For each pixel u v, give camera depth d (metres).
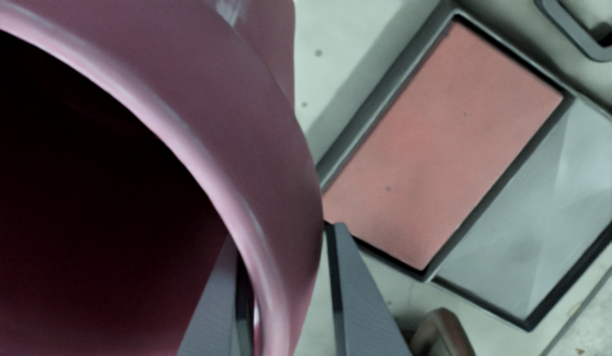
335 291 0.194
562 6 0.408
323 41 0.399
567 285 0.472
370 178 0.416
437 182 0.423
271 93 0.196
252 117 0.186
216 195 0.174
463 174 0.423
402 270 0.442
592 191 0.452
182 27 0.181
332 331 0.470
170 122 0.168
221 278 0.199
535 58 0.411
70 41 0.162
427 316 0.440
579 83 0.427
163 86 0.169
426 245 0.437
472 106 0.408
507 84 0.405
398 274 0.460
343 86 0.410
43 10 0.163
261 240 0.180
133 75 0.166
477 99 0.406
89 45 0.164
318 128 0.417
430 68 0.396
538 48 0.415
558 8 0.399
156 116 0.167
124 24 0.171
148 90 0.166
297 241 0.195
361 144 0.409
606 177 0.450
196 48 0.181
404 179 0.419
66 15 0.165
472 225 0.434
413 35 0.404
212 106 0.177
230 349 0.176
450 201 0.428
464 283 0.465
